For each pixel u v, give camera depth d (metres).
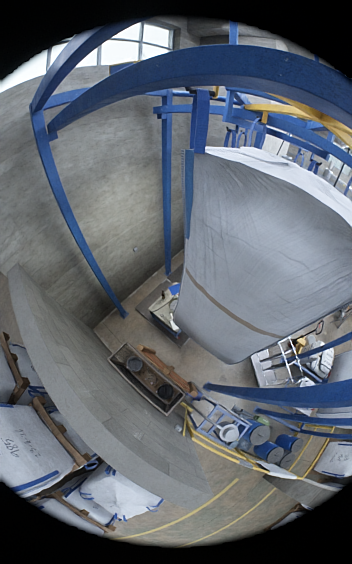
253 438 1.512
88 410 0.627
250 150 0.681
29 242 1.281
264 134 0.778
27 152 0.695
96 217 1.914
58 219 1.468
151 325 3.372
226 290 0.855
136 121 1.330
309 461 1.070
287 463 1.045
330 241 0.407
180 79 0.169
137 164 1.858
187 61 0.106
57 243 1.627
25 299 0.995
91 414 0.616
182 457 0.735
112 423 0.682
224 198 0.607
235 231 0.617
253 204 0.537
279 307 0.661
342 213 0.317
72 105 0.336
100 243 2.238
